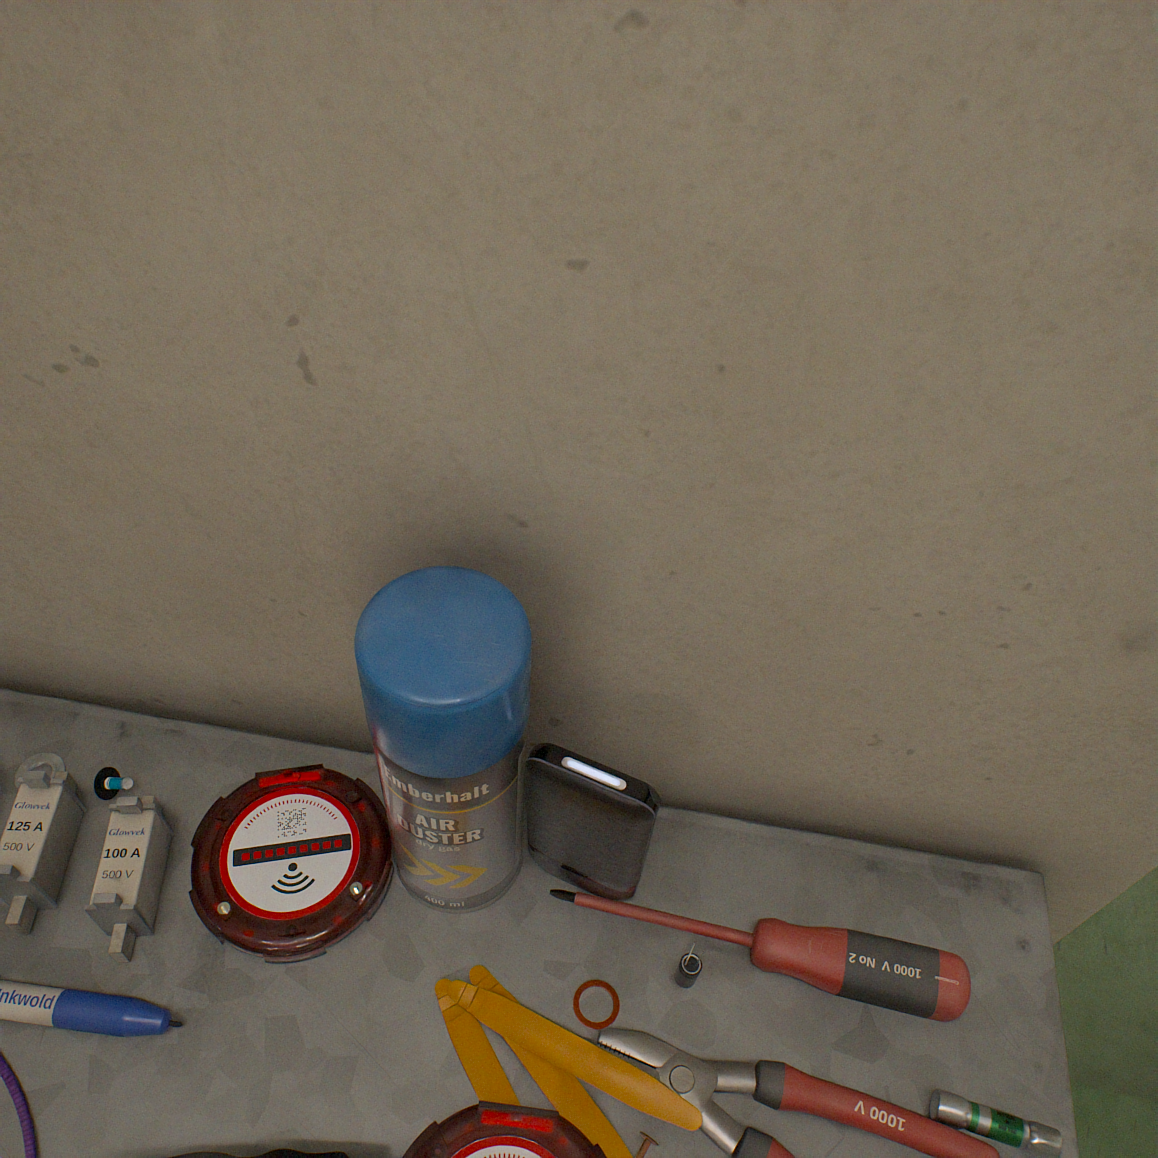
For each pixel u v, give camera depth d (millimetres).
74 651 539
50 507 441
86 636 524
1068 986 1333
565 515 387
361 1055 464
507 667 360
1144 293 276
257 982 481
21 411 394
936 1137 441
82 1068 456
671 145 266
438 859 453
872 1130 445
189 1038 465
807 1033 477
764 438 340
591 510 382
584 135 268
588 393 337
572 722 507
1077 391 304
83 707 566
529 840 490
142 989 477
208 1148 439
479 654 362
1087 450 320
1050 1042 480
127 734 557
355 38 258
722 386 326
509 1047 468
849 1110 446
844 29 237
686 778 532
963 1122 447
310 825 515
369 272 314
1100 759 453
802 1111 452
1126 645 390
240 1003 475
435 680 355
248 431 381
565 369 331
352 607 461
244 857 503
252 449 388
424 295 318
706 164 269
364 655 361
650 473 362
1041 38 232
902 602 393
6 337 364
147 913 484
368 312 327
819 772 504
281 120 280
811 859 530
